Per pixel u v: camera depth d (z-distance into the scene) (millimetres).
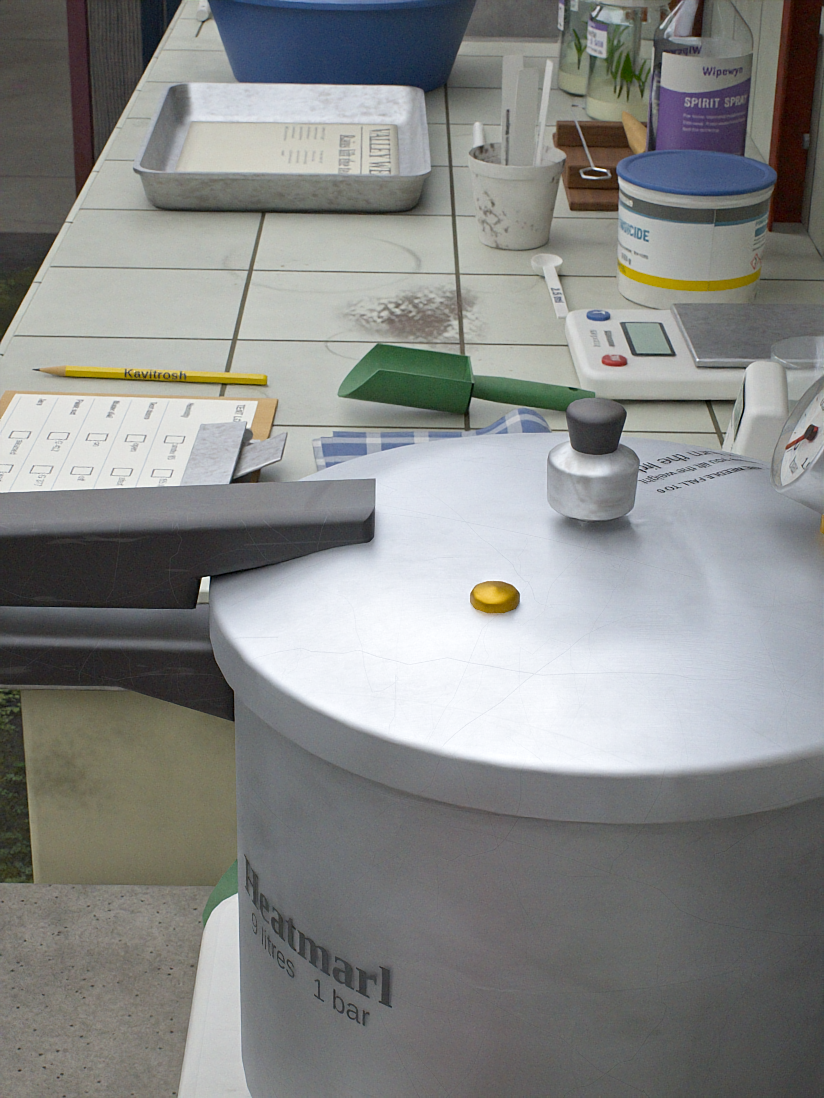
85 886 1072
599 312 1375
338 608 673
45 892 1067
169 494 720
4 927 1039
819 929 670
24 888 1070
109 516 705
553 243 1602
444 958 659
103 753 1113
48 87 5745
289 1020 722
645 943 645
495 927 648
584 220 1660
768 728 625
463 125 1936
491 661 640
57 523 704
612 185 1713
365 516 701
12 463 1183
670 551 698
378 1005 682
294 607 682
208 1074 826
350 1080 704
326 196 1653
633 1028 659
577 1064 665
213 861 1142
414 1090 687
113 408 1262
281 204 1656
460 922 651
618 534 708
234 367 1341
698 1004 659
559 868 634
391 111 1927
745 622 658
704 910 644
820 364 1291
